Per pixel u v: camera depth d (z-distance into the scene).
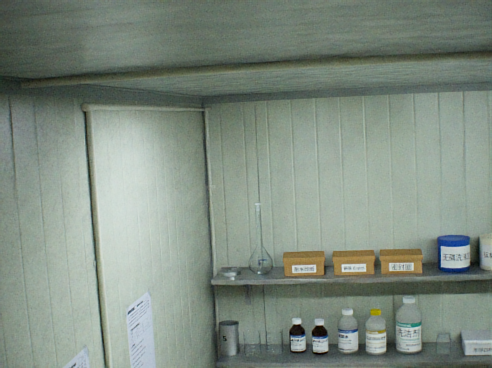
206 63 1.124
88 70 1.121
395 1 0.573
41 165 1.288
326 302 2.656
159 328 2.001
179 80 1.541
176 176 2.262
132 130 1.835
